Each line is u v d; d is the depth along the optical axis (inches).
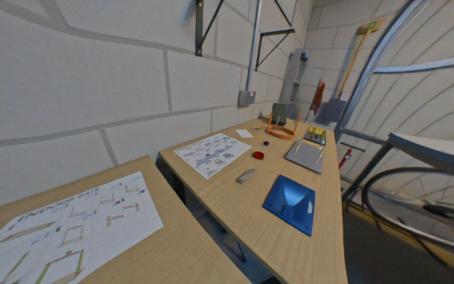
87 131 10.80
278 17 27.42
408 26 32.36
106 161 13.12
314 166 16.44
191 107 19.53
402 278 24.69
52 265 5.75
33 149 8.35
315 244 7.83
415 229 34.61
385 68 35.97
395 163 40.84
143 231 8.04
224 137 24.19
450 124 32.64
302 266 6.66
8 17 6.41
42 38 7.04
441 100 32.32
